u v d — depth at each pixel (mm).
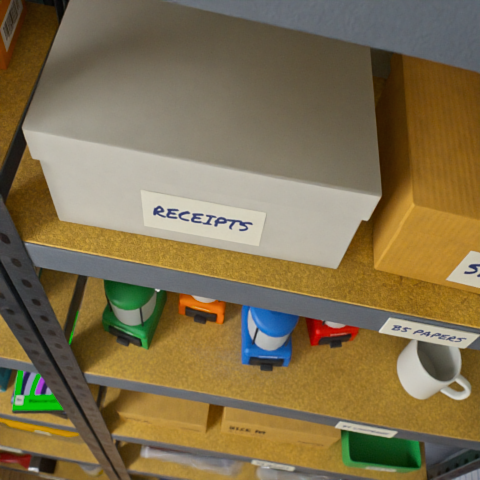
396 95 470
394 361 782
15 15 535
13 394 975
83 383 736
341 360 770
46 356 660
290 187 373
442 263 447
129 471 1316
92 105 373
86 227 450
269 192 380
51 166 389
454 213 387
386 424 733
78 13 418
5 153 475
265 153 375
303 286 453
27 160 475
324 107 407
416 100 442
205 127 379
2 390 994
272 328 654
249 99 399
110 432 995
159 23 426
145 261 442
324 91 416
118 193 408
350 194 373
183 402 968
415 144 416
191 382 721
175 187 394
